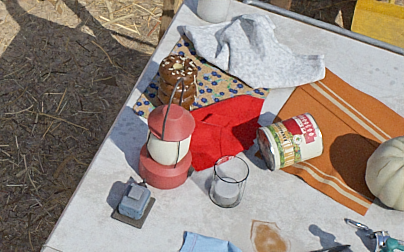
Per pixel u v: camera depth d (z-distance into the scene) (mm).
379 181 2272
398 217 2322
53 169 3333
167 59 2451
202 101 2536
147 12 3811
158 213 2321
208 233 2288
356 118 2508
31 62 3638
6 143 3400
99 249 2257
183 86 2262
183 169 2335
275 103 2540
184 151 2298
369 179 2302
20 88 3557
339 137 2471
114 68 3625
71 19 3780
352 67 2623
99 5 3830
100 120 3470
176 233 2287
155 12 3811
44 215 3216
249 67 2560
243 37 2643
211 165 2408
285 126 2351
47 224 3195
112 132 2472
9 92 3545
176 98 2448
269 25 2673
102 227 2294
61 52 3671
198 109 2498
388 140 2308
